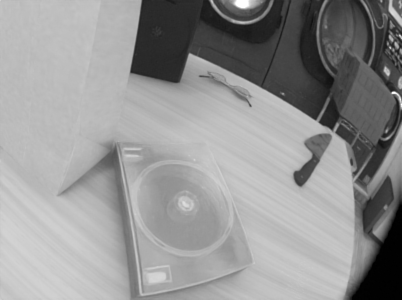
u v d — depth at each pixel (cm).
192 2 40.2
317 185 22.7
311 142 31.2
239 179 27.7
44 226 23.7
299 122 37.8
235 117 39.7
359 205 53.5
